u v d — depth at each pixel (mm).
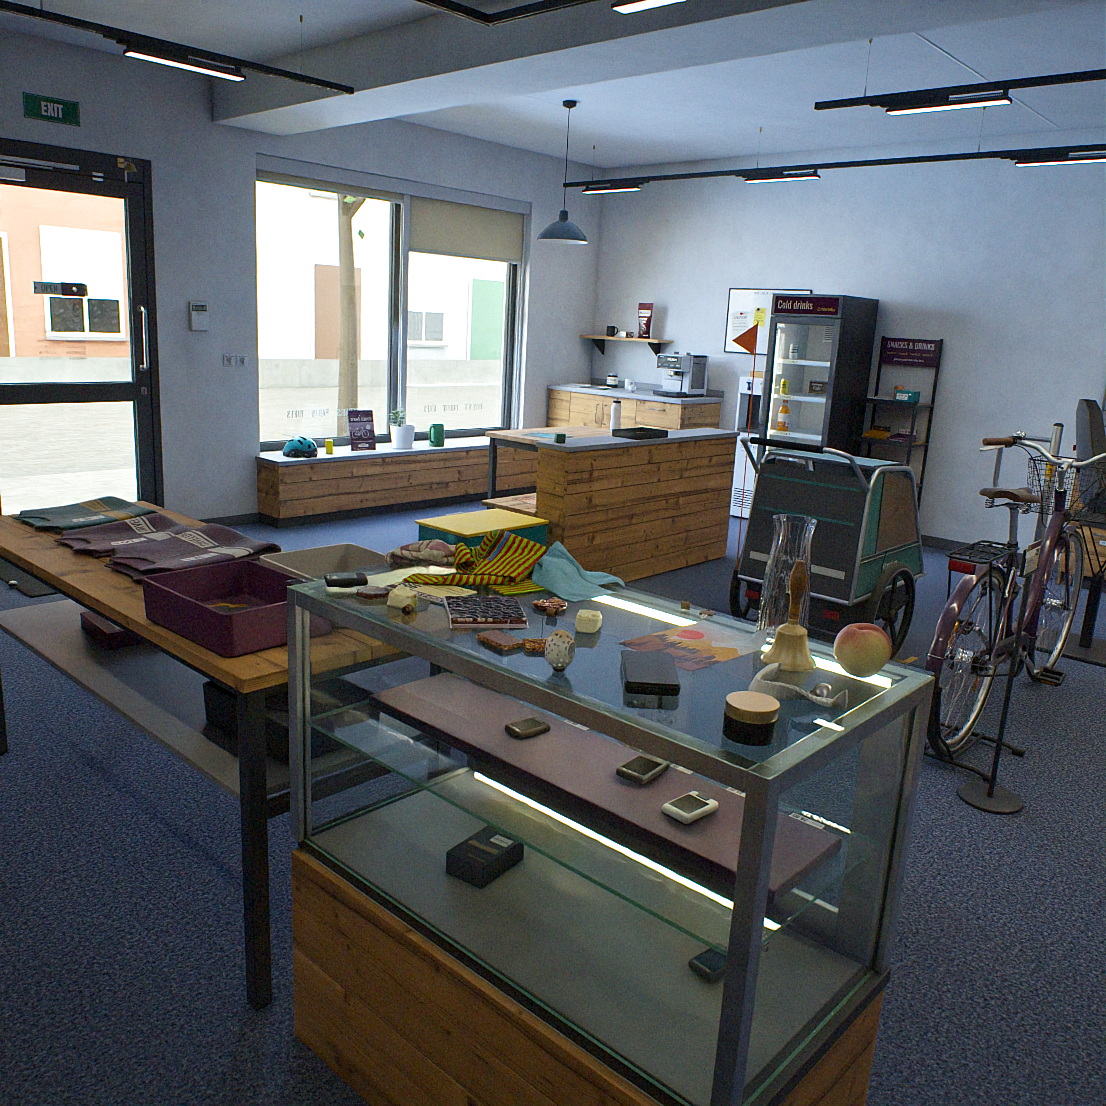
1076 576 4394
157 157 5655
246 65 4357
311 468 6548
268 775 2025
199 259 5970
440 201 7359
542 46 4002
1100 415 4649
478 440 7968
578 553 5168
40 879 2429
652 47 3832
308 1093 1807
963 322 6605
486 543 1887
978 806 3056
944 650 3123
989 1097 1877
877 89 5312
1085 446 4498
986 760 3425
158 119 5615
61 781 2932
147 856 2560
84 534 2729
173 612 1993
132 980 2084
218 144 5913
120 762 3076
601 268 8702
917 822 2958
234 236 6110
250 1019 1990
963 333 6615
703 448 5871
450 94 4826
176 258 5861
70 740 3209
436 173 7189
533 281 8164
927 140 6576
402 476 7153
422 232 7291
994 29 4177
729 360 7922
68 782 2929
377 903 1703
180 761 3106
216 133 5889
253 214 6176
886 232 6884
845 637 1374
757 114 6095
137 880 2450
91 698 3558
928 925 2433
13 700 3501
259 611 1907
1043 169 6128
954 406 6726
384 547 6111
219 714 2220
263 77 5417
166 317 5888
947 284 6643
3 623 2873
